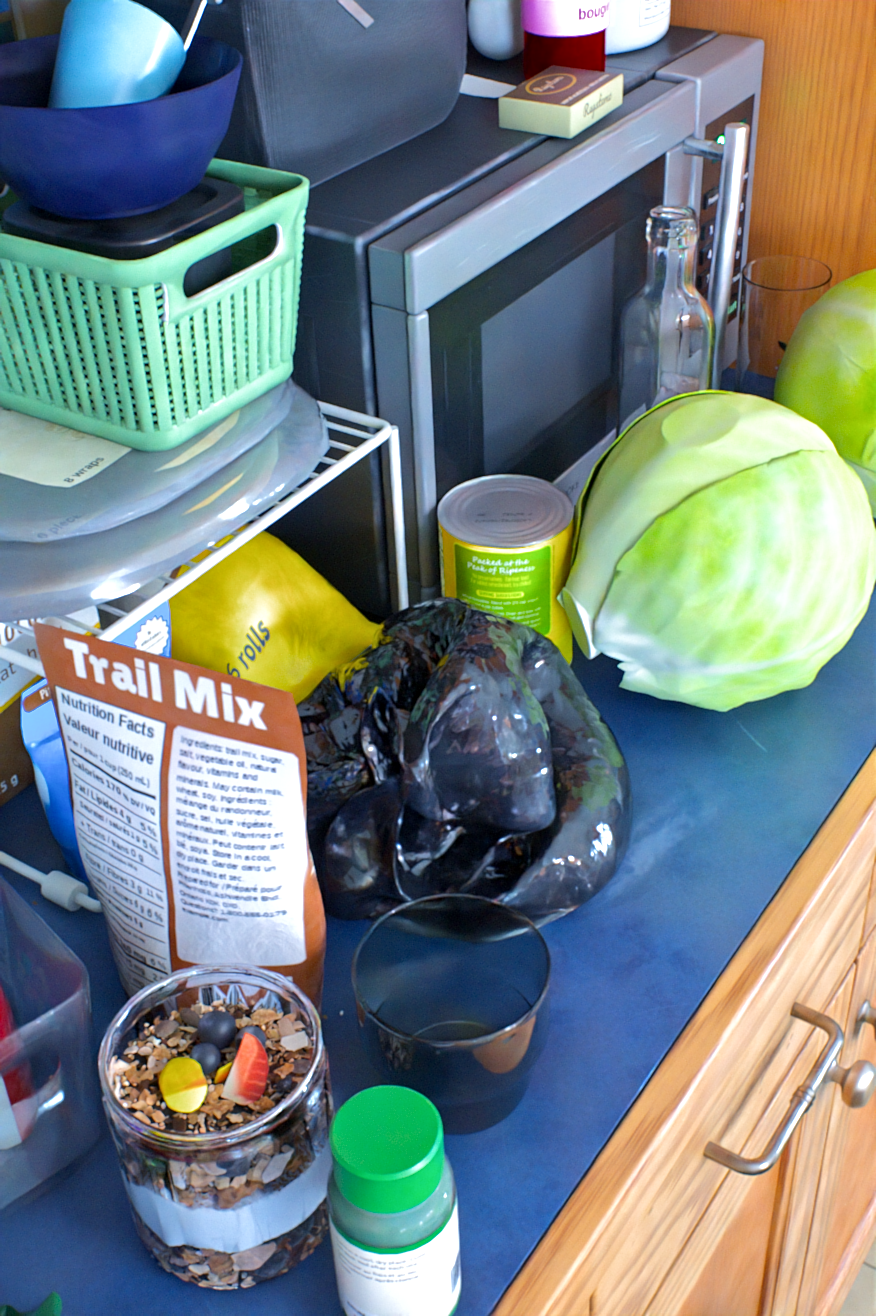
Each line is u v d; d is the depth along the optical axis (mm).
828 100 1074
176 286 719
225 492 757
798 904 765
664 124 980
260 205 752
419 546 899
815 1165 1095
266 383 814
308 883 646
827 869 784
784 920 757
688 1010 715
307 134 833
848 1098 999
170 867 648
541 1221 631
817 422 982
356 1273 561
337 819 724
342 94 842
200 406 774
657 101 969
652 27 1046
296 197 772
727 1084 797
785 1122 808
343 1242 555
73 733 654
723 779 840
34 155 702
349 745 704
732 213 1013
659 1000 720
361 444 882
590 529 835
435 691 712
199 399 770
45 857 812
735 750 859
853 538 802
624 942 749
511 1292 607
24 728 732
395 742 693
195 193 783
